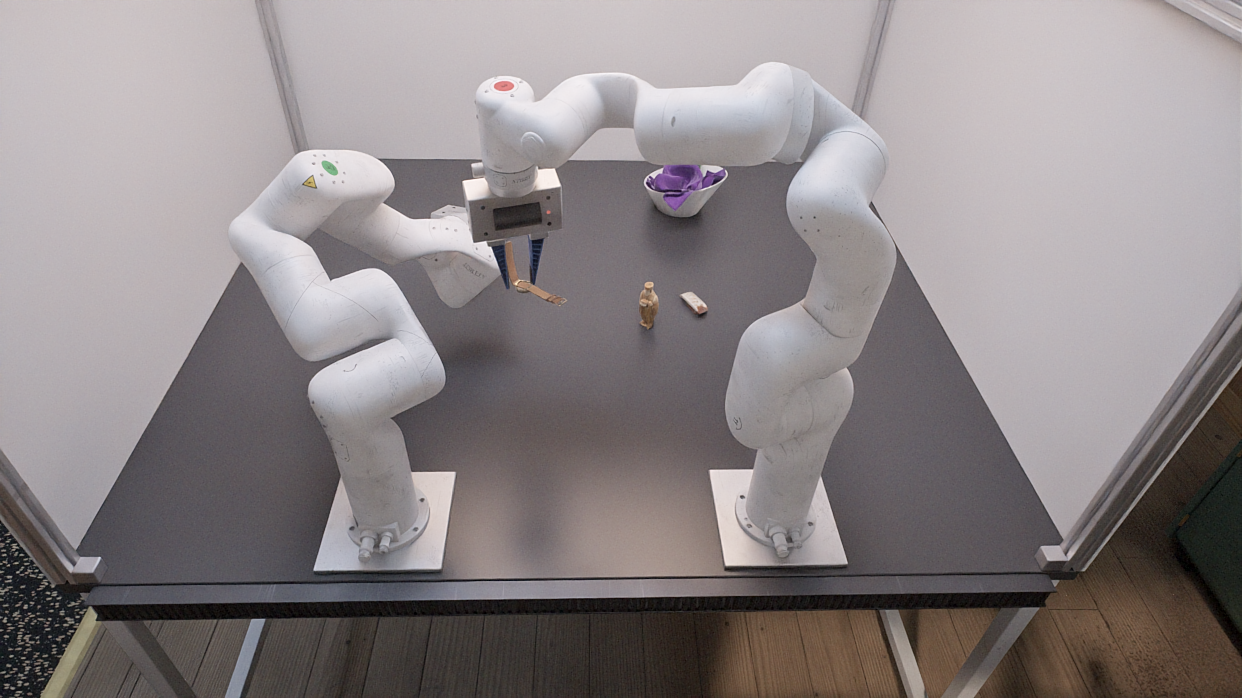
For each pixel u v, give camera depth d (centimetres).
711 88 83.9
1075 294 116.9
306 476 125.8
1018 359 132.0
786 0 184.7
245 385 141.4
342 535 116.3
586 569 113.9
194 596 109.4
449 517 119.9
